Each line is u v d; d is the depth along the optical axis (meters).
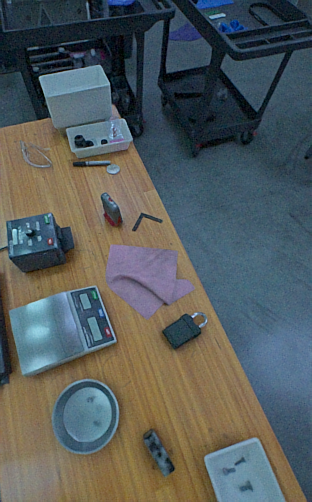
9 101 2.488
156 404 0.556
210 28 1.464
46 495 0.491
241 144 2.265
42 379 0.576
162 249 0.714
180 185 2.066
